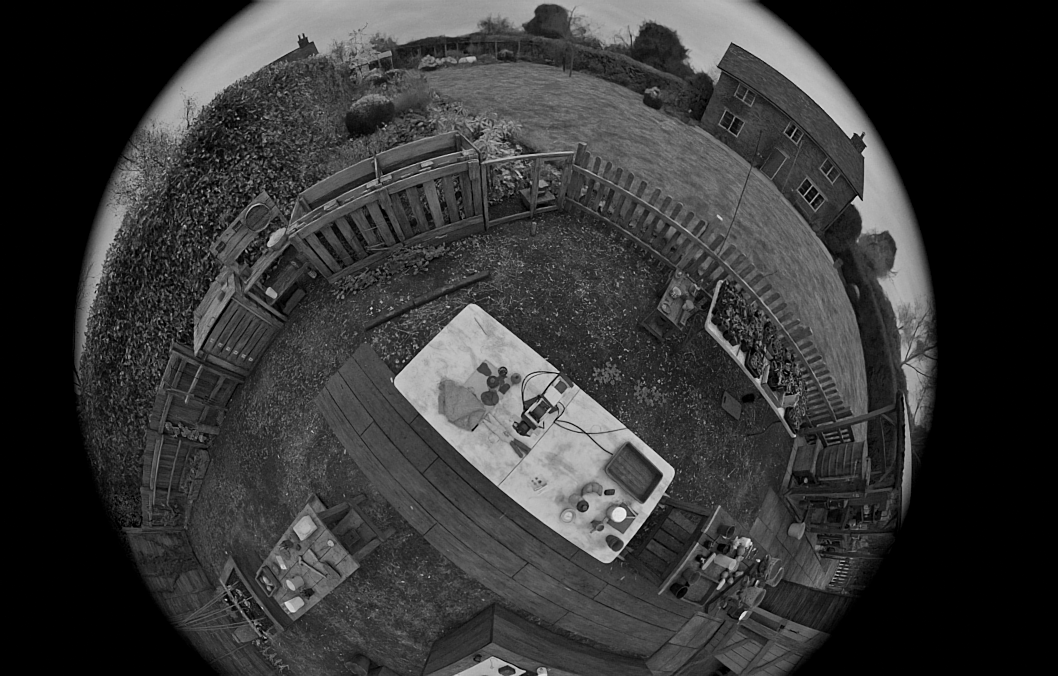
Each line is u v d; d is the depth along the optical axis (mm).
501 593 1516
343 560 983
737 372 2219
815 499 1210
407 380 1452
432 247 2664
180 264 1123
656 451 1966
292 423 2011
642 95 7365
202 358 1364
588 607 1418
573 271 2632
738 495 1699
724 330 1541
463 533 1739
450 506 1825
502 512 1818
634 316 2448
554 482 1254
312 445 1942
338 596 1338
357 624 1208
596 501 1206
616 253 2754
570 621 1361
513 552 1683
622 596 1435
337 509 1408
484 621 1251
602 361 2275
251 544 1351
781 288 2773
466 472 1933
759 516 1532
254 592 778
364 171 2030
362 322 2409
